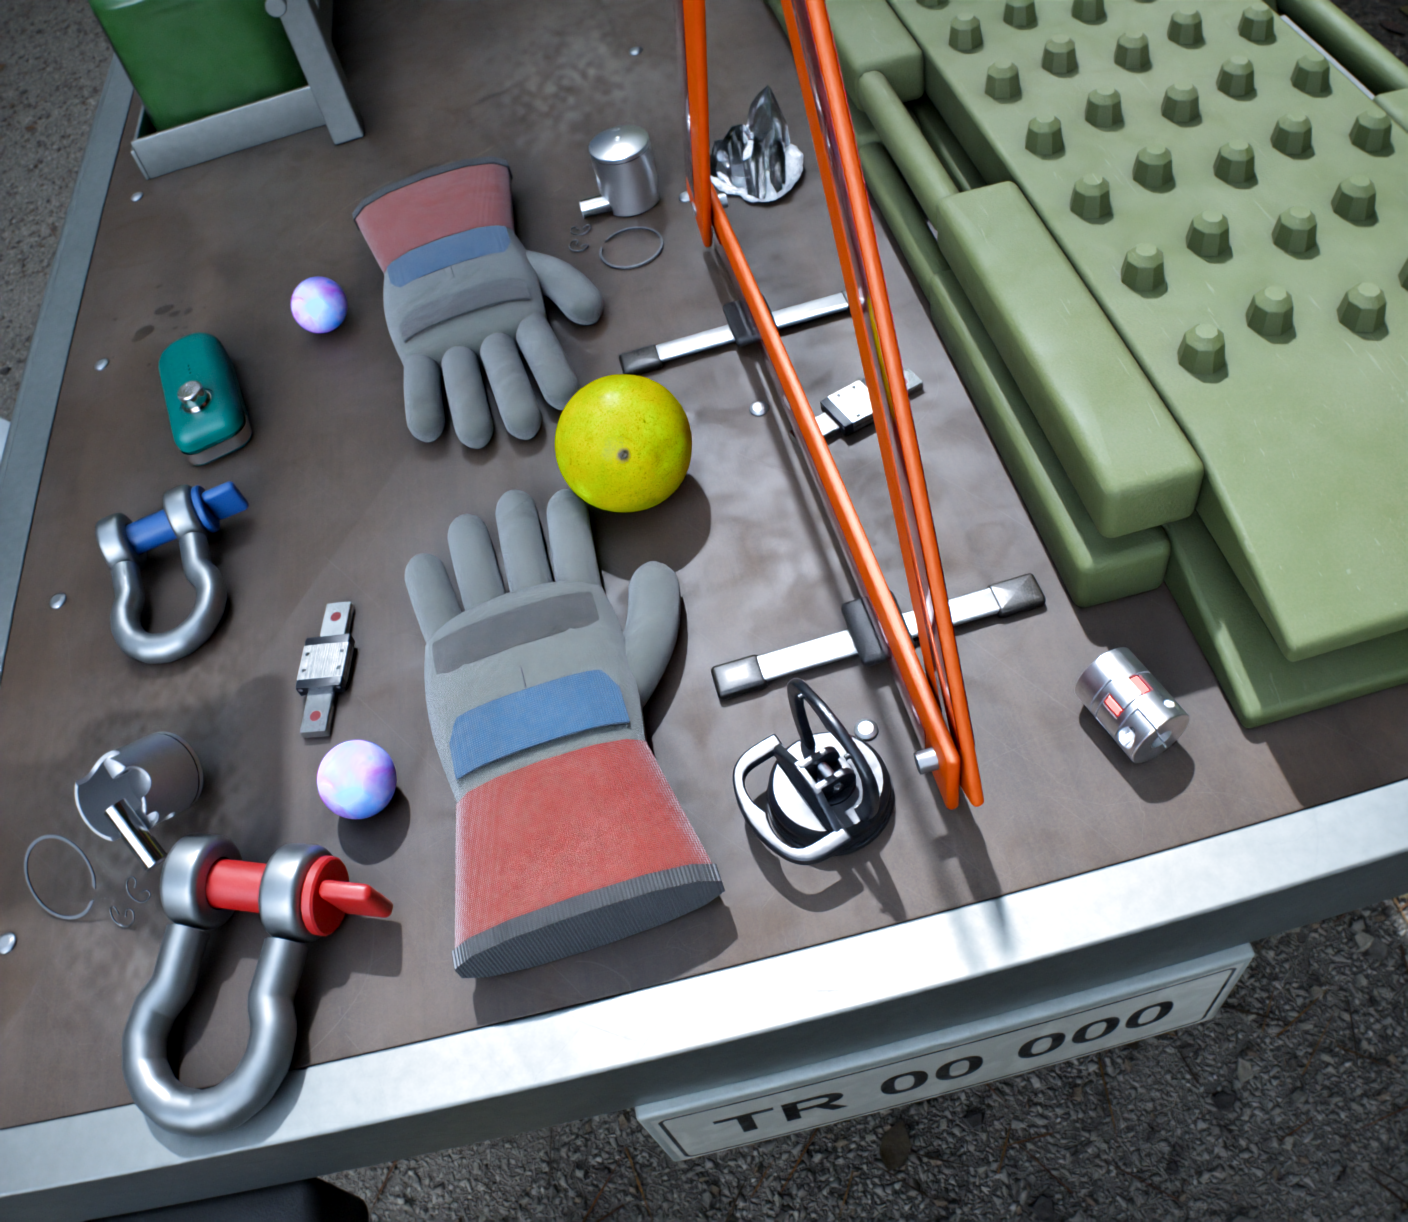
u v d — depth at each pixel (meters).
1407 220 0.545
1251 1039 0.988
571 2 0.989
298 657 0.614
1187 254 0.555
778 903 0.492
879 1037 0.495
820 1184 0.986
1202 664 0.521
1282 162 0.584
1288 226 0.538
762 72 0.868
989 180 0.654
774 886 0.496
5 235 2.178
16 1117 0.490
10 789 0.597
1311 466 0.478
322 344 0.766
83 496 0.722
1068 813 0.492
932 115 0.741
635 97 0.877
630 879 0.472
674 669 0.569
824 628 0.568
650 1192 1.006
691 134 0.629
